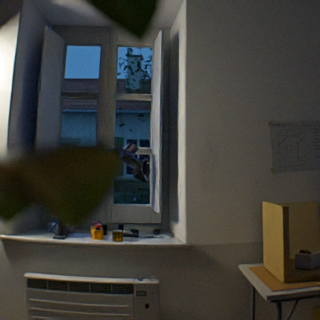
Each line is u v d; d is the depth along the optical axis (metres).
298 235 2.128
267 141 2.281
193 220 2.103
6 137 2.047
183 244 2.039
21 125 2.213
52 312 1.750
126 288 1.866
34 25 2.417
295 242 2.108
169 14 2.632
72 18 2.617
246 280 2.058
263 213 2.026
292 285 1.594
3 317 1.769
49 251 1.929
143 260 2.004
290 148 2.291
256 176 2.220
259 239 2.130
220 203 2.150
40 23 2.505
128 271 1.974
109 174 0.282
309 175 2.268
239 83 2.343
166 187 2.543
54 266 1.912
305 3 2.550
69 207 0.306
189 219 2.101
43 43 2.339
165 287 1.982
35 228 2.264
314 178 2.268
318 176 2.275
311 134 2.332
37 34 2.461
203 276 2.030
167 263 2.020
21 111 2.223
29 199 0.310
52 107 2.422
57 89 2.510
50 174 0.265
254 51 2.409
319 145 2.323
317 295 1.557
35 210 2.296
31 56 2.375
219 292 2.018
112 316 1.802
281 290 1.538
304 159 2.287
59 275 1.874
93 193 0.298
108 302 1.820
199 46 2.362
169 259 2.027
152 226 2.464
